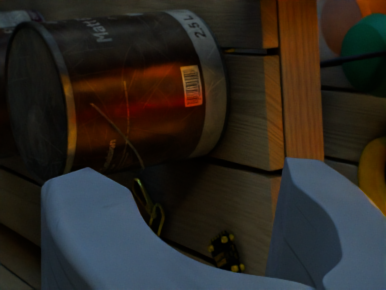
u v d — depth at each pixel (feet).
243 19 2.520
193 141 2.660
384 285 0.728
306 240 0.871
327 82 4.296
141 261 0.729
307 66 2.545
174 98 2.544
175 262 0.731
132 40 2.531
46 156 2.572
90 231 0.770
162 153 2.638
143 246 0.748
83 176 0.884
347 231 0.791
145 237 0.761
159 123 2.541
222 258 2.794
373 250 0.768
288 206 0.902
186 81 2.561
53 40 2.437
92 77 2.421
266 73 2.478
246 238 2.699
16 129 2.771
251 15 2.482
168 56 2.550
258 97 2.518
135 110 2.485
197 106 2.591
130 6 3.125
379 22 3.195
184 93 2.559
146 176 3.236
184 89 2.557
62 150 2.452
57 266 0.779
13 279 4.529
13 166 4.590
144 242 0.754
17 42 2.630
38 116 2.576
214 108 2.626
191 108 2.582
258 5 2.444
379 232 0.794
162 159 2.680
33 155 2.670
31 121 2.636
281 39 2.486
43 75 2.485
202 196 2.895
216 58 2.622
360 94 4.105
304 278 0.885
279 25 2.479
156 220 3.223
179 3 2.821
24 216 4.566
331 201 0.843
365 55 3.082
